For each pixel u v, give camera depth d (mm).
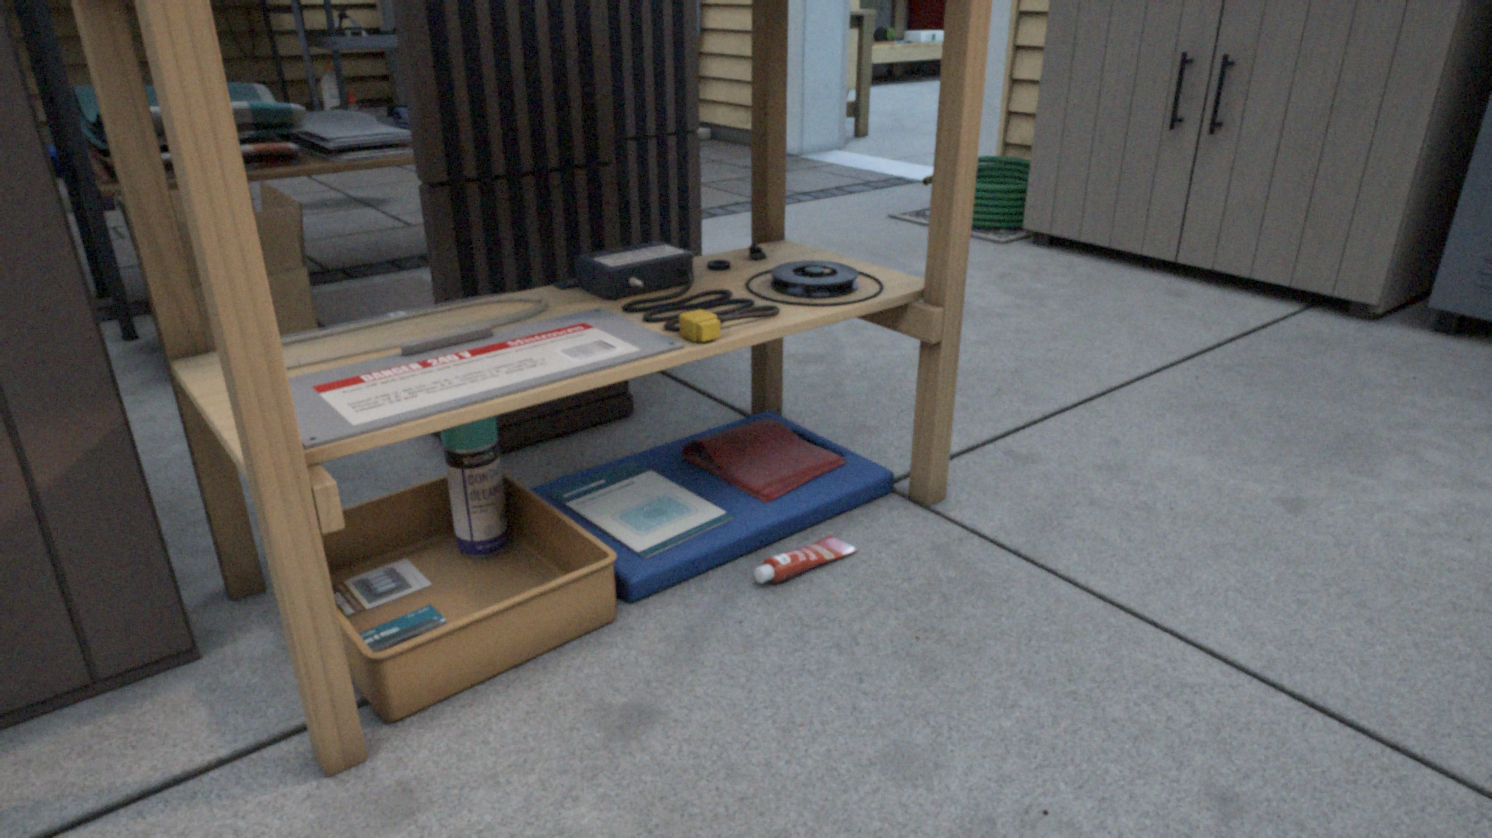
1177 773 879
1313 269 2095
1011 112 3212
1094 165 2438
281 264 1747
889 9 7356
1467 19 1819
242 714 951
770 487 1295
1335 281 2067
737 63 4233
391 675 917
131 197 937
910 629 1076
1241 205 2180
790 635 1066
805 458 1370
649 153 1685
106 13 879
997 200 2758
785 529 1242
